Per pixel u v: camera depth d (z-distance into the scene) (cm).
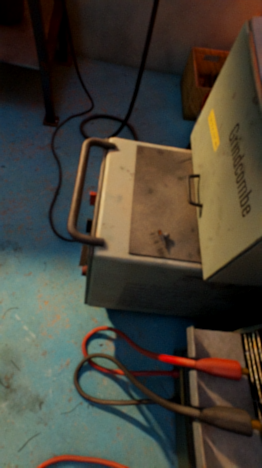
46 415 100.0
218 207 57.9
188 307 95.2
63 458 95.4
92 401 102.4
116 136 166.3
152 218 69.5
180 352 100.3
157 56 191.1
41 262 124.1
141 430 102.1
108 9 171.9
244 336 62.7
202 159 70.2
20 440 96.7
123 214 69.1
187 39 182.3
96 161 155.3
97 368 107.2
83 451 97.6
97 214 68.6
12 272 120.3
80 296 119.8
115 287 81.3
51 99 149.0
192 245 67.6
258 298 80.2
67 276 122.9
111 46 187.5
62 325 113.5
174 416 105.5
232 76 59.3
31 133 157.1
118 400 102.2
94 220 67.8
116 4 169.9
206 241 62.0
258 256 48.5
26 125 159.2
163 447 101.2
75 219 64.3
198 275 67.8
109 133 166.5
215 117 65.3
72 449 97.4
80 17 176.0
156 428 103.1
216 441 54.3
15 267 121.4
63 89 177.1
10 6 137.8
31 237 128.8
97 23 177.6
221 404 57.0
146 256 64.7
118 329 116.0
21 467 94.5
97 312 117.8
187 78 181.2
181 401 94.7
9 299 115.1
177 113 183.5
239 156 51.8
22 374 104.2
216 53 181.7
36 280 120.2
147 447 100.5
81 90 179.3
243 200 48.6
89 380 106.3
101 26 178.7
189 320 122.2
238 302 85.3
